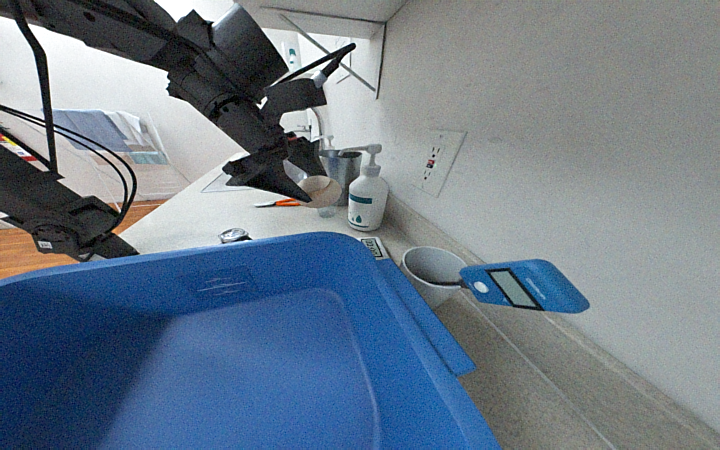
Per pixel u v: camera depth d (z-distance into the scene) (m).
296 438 0.145
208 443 0.143
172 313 0.227
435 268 0.248
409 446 0.116
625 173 0.126
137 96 1.683
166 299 0.212
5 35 1.317
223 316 0.233
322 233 0.226
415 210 0.377
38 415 0.154
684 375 0.119
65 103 1.612
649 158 0.117
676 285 0.116
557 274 0.101
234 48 0.159
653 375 0.131
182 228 0.420
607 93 0.127
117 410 0.158
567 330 0.163
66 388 0.170
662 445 0.123
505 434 0.151
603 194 0.137
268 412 0.158
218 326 0.222
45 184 0.235
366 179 0.341
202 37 0.153
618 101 0.124
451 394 0.095
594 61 0.130
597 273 0.148
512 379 0.183
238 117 0.191
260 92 0.201
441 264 0.238
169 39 0.141
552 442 0.147
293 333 0.216
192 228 0.421
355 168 0.463
